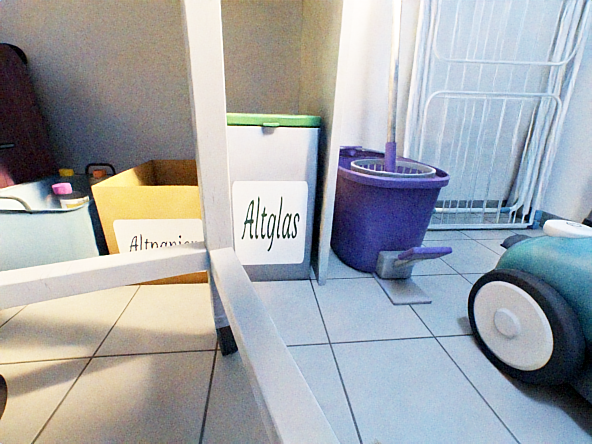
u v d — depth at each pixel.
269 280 0.660
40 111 0.792
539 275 0.404
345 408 0.378
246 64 0.879
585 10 0.835
